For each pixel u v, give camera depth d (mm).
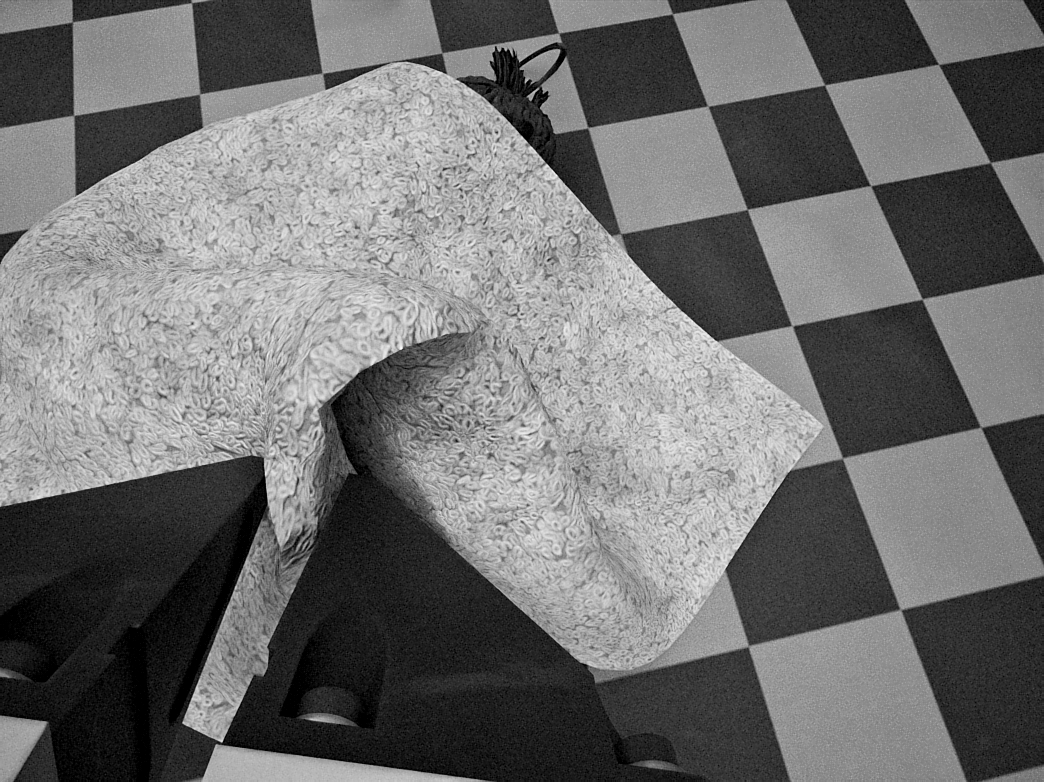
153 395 119
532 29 233
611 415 182
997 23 234
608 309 184
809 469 184
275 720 57
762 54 229
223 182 168
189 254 165
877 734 163
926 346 195
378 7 236
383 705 62
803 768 161
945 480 183
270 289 115
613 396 183
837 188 212
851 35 232
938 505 181
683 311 199
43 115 221
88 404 125
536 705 67
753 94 224
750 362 194
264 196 168
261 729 56
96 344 124
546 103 223
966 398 190
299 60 228
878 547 177
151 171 167
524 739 62
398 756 56
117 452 125
